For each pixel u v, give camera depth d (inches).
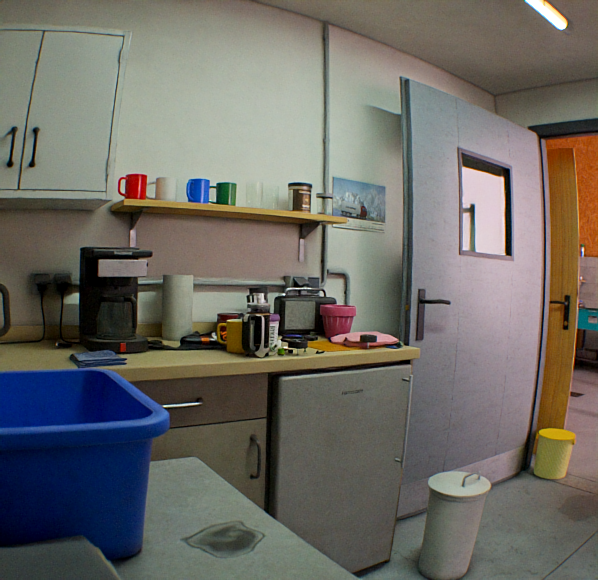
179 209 69.82
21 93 51.75
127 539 18.59
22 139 52.82
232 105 78.92
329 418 64.13
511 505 92.76
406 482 90.03
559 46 76.84
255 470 61.21
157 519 22.88
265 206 83.72
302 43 84.33
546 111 100.74
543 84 98.97
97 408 26.27
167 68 72.59
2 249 63.39
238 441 59.68
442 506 67.50
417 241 85.67
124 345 58.21
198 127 76.45
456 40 86.49
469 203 109.95
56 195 56.01
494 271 96.24
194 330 78.78
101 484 17.61
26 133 52.97
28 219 64.92
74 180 56.93
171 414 55.20
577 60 80.39
